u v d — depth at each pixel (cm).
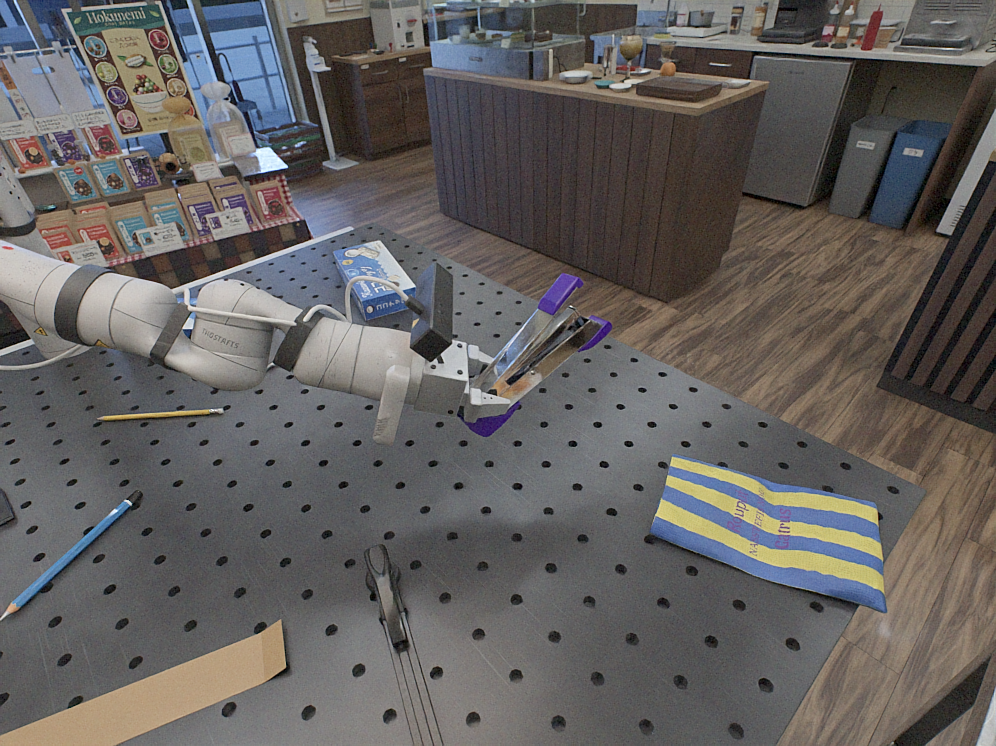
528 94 270.0
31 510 67.2
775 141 338.3
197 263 184.0
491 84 285.0
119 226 172.5
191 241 183.6
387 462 70.3
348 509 64.7
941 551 154.6
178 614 55.2
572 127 259.3
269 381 85.4
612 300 272.8
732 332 245.3
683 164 226.3
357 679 49.3
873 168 313.9
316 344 50.6
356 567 58.4
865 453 184.9
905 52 277.4
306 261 119.1
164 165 197.0
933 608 141.9
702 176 236.8
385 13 444.0
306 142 437.7
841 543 55.6
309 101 458.0
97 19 194.6
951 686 67.1
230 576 58.4
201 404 81.8
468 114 308.3
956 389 189.4
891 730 121.0
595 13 449.3
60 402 84.0
